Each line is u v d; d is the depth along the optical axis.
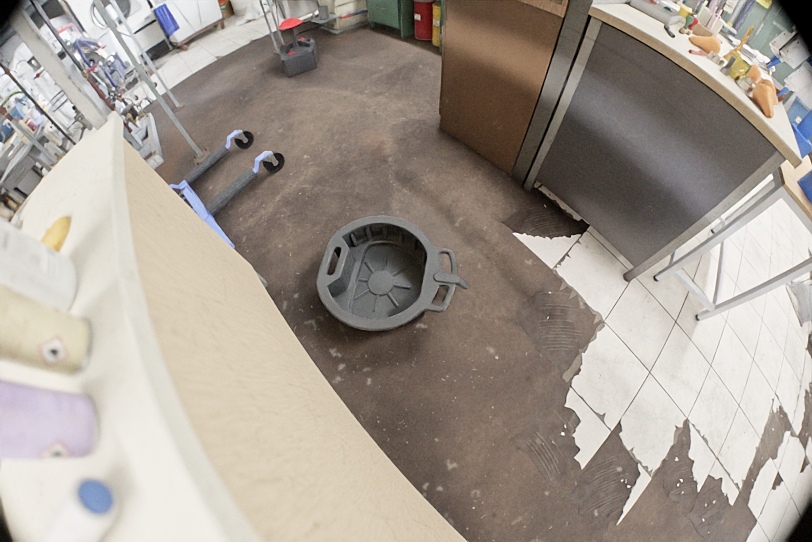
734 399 0.811
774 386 0.773
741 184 0.474
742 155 0.432
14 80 0.496
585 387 0.949
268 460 0.286
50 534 0.075
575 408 0.922
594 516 0.739
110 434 0.153
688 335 0.977
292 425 0.421
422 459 0.896
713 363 0.903
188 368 0.274
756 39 1.391
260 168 1.503
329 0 2.006
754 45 1.473
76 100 0.296
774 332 0.893
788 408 0.694
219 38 2.791
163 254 0.386
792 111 1.337
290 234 1.297
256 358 0.495
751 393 0.797
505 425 0.928
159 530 0.124
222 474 0.201
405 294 1.148
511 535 0.751
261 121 1.709
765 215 1.236
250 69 2.126
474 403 0.965
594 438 0.865
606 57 0.613
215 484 0.163
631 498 0.739
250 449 0.272
